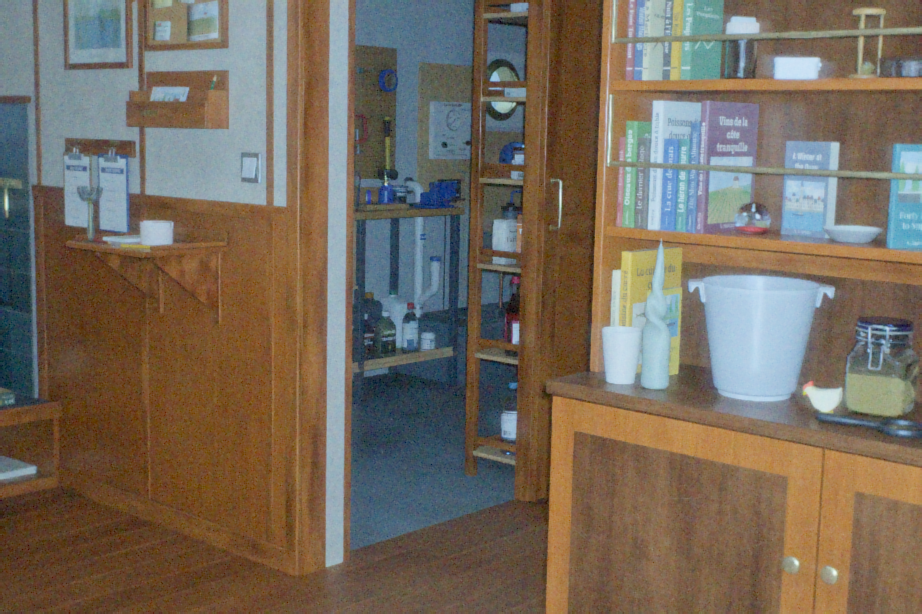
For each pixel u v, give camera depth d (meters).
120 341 4.201
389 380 6.541
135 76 4.010
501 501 4.468
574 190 4.408
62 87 4.296
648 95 2.642
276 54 3.551
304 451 3.647
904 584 2.080
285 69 3.532
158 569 3.719
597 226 2.582
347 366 3.740
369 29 6.374
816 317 2.525
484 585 3.646
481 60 4.555
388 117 6.466
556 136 4.289
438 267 6.594
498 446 4.680
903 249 2.197
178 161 3.899
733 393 2.397
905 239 2.230
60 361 4.463
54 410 4.458
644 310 2.448
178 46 3.821
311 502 3.690
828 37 2.456
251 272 3.712
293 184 3.533
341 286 3.688
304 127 3.514
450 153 6.842
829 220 2.398
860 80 2.198
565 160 4.351
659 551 2.398
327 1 3.525
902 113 2.373
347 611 3.430
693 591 2.355
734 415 2.257
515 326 4.627
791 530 2.212
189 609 3.419
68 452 4.483
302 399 3.620
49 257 4.450
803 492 2.190
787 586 2.227
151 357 4.090
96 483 4.356
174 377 4.016
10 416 4.336
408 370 6.697
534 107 4.288
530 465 4.423
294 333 3.588
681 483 2.351
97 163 4.197
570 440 2.520
